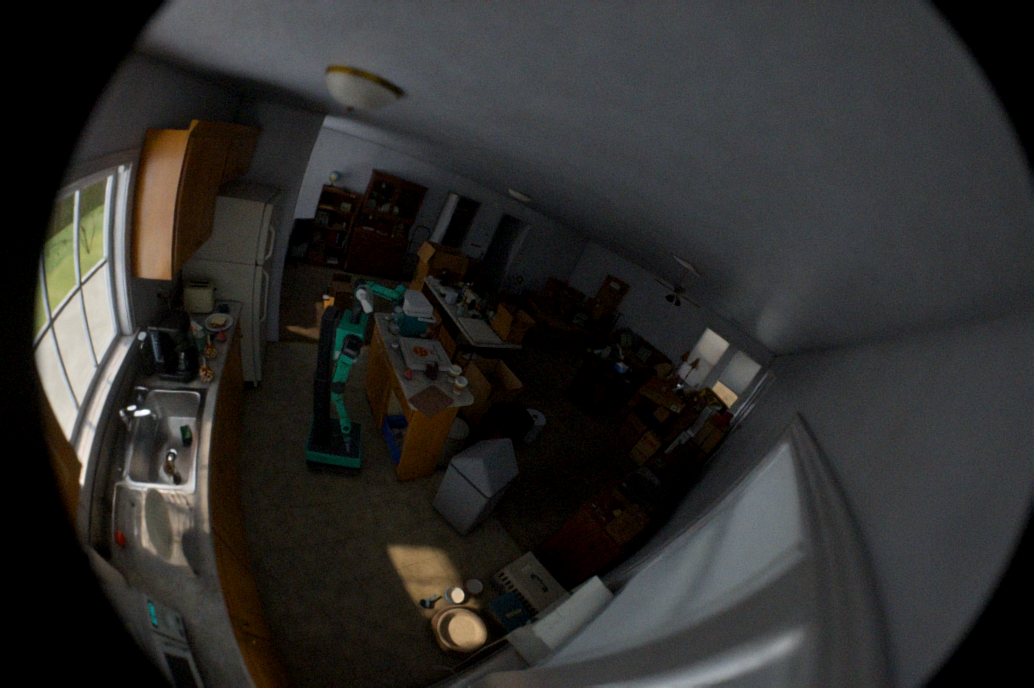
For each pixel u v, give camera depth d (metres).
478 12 0.216
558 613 0.895
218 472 0.716
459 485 1.783
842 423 0.445
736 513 0.788
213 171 0.721
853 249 0.292
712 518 0.933
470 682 0.628
